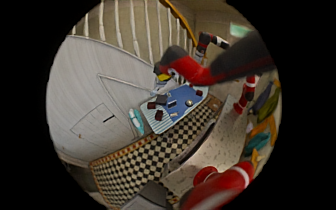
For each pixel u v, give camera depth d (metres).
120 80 0.432
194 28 1.073
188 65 0.190
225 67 0.092
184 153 0.878
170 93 0.780
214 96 1.956
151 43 1.002
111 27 0.364
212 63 0.130
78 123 0.278
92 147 0.511
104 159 0.766
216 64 0.115
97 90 0.343
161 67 0.252
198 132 1.238
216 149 0.334
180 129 1.335
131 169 0.760
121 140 0.880
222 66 0.097
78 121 0.273
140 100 0.682
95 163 0.588
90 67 0.220
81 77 0.196
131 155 0.968
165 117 0.567
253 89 0.202
